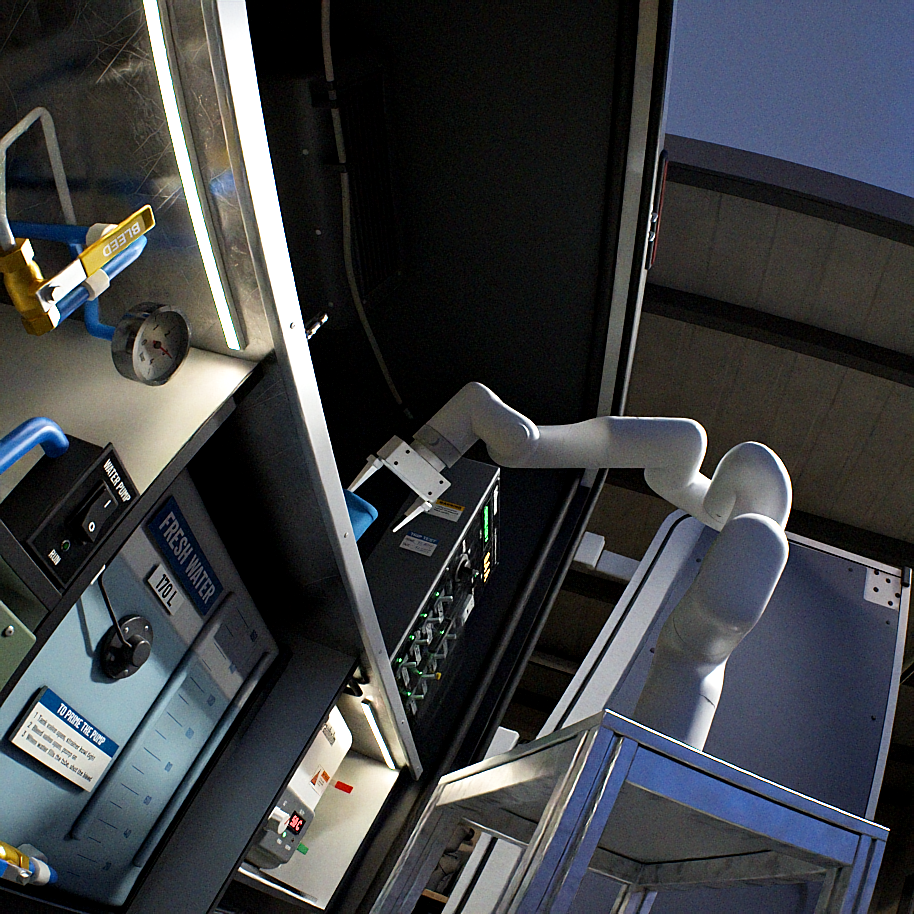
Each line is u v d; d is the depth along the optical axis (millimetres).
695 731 826
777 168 2158
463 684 1611
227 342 584
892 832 4987
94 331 519
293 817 1059
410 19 1208
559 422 1921
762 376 2813
